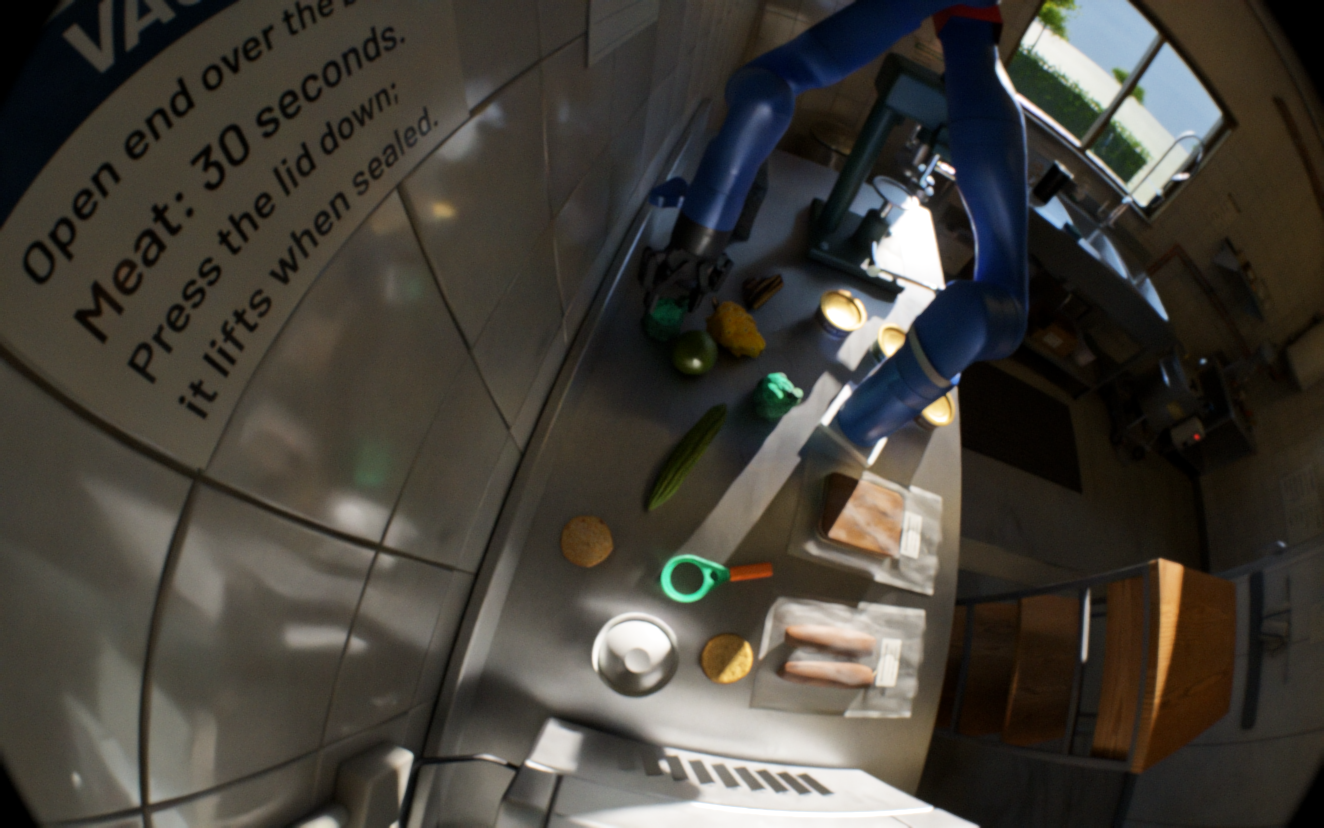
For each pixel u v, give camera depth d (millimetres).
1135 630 541
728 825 251
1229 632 456
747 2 979
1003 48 1024
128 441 63
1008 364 1999
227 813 79
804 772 408
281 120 80
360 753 222
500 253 287
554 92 255
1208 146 629
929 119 501
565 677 482
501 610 501
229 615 110
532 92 228
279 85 71
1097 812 951
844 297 732
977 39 271
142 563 67
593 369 655
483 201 236
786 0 1251
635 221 674
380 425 210
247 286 97
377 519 226
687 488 600
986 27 260
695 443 588
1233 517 1433
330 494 177
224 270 85
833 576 573
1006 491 1664
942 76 459
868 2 269
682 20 458
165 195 52
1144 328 1303
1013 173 295
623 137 454
